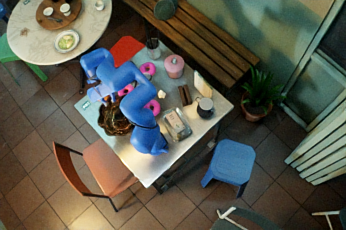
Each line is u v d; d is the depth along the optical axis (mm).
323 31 1635
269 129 2592
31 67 2641
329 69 1817
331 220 2297
